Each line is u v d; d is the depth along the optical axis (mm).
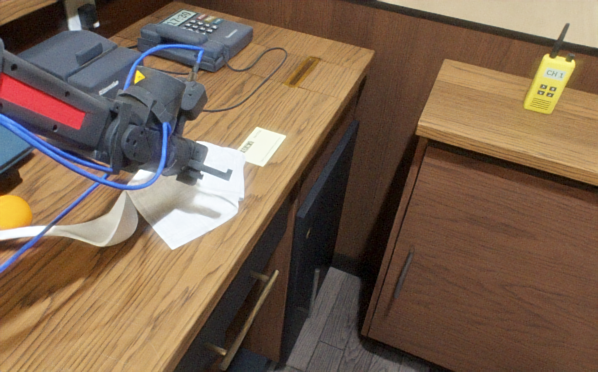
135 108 547
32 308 602
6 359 552
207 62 1052
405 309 1363
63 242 684
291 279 1191
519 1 1069
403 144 1398
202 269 665
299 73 1109
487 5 1098
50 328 584
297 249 1114
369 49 1212
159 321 601
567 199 975
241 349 1477
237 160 803
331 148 1182
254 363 1446
